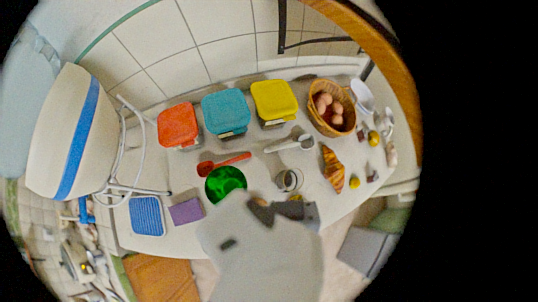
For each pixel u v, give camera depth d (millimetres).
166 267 655
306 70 369
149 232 380
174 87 415
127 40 228
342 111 295
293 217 116
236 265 70
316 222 95
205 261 998
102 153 199
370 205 591
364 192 216
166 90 420
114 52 243
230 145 413
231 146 411
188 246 340
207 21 232
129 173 479
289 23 223
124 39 223
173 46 282
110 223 411
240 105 321
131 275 386
